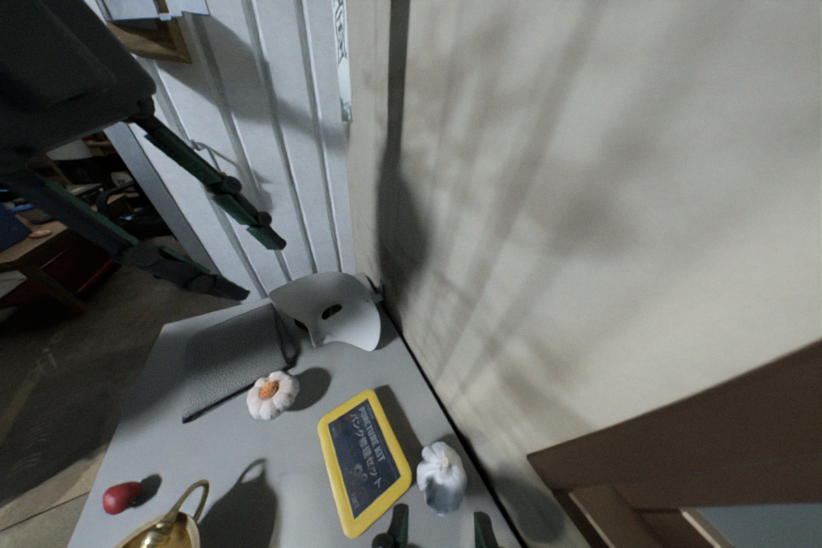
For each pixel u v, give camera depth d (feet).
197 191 1.154
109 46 0.292
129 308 4.025
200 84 0.928
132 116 0.372
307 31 1.020
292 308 1.005
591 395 0.351
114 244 0.359
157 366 0.914
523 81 0.328
